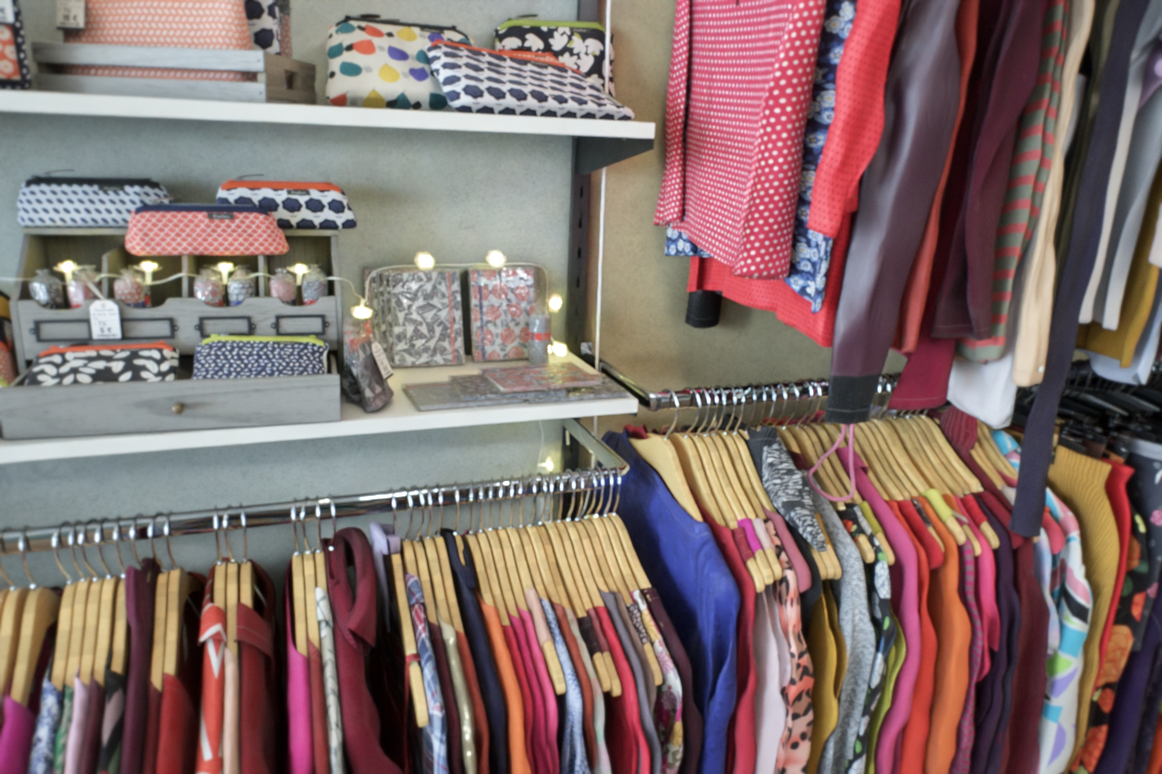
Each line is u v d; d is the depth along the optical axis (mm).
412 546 1190
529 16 1311
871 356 1089
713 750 1166
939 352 1164
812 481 1282
